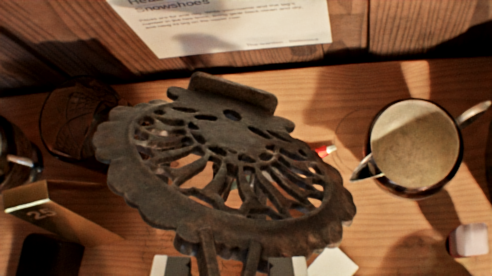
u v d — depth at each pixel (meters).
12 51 0.540
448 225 0.508
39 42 0.535
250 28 0.489
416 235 0.512
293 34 0.503
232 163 0.302
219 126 0.335
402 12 0.477
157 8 0.448
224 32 0.497
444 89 0.538
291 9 0.454
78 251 0.560
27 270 0.527
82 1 0.448
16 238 0.594
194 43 0.519
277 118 0.372
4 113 0.635
